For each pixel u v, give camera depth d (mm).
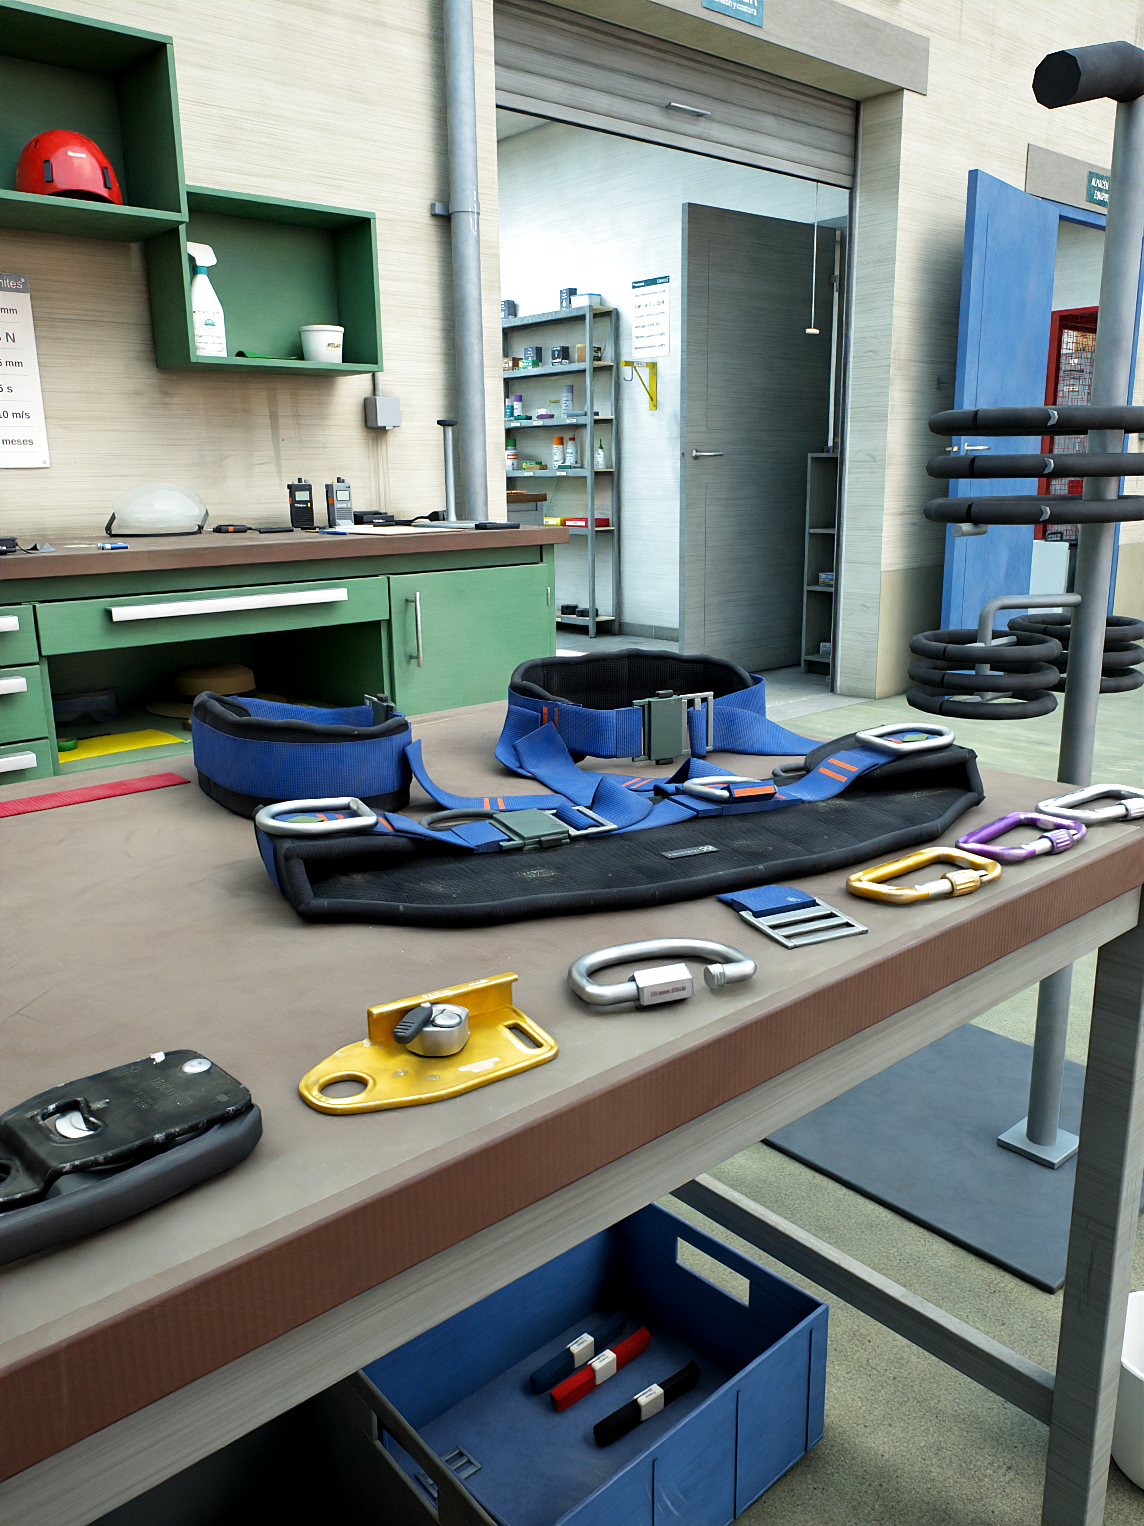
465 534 2711
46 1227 402
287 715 1155
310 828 716
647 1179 566
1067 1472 1040
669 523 6821
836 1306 1418
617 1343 1343
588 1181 538
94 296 2751
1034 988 2271
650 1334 1356
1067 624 1751
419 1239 458
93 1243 414
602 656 1198
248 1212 430
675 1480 1038
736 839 804
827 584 5671
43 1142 439
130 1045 559
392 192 3204
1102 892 820
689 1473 1051
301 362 2884
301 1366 448
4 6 2257
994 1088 1886
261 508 3114
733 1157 1729
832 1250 1241
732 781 921
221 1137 447
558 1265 1334
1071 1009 2182
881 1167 1678
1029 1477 1175
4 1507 379
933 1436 1226
